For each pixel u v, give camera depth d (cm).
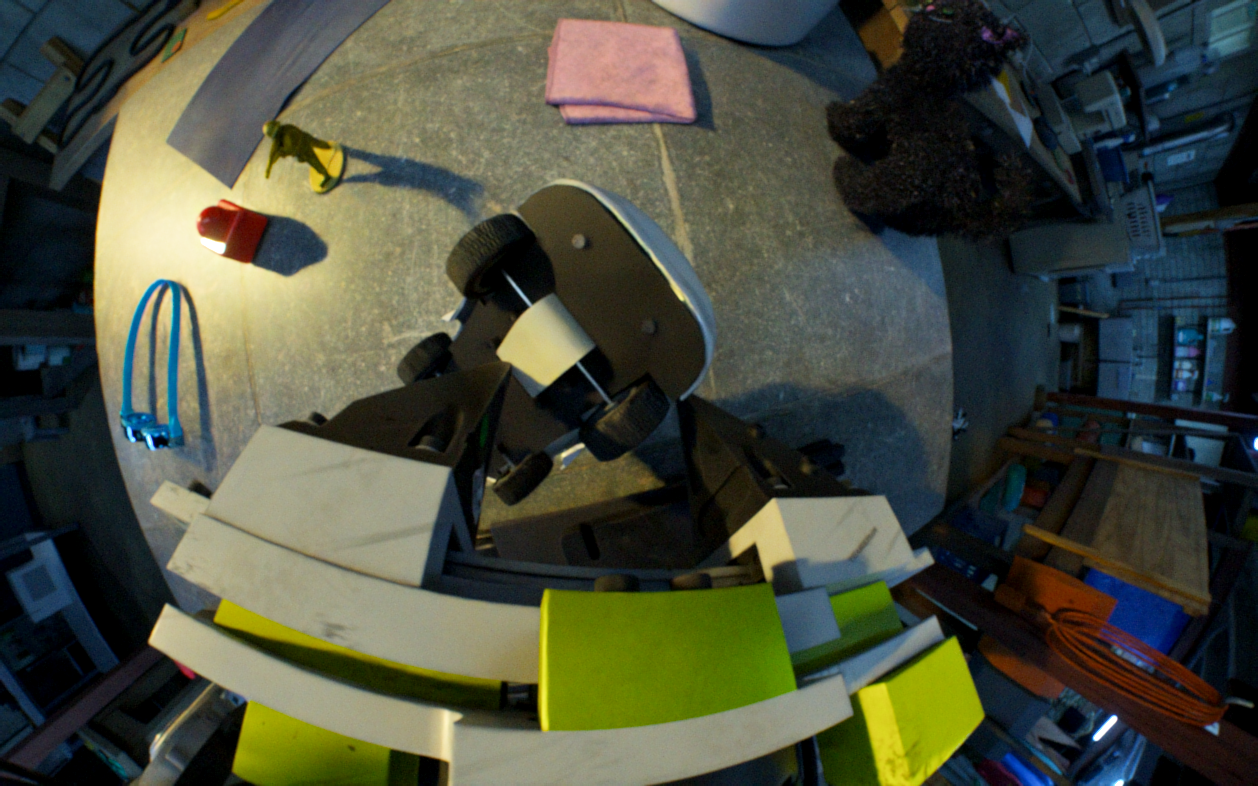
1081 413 124.8
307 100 15.7
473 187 20.9
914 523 34.3
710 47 22.5
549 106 21.0
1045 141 35.8
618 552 21.2
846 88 25.7
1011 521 186.5
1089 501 60.7
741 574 6.4
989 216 13.8
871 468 30.8
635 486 25.8
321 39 14.1
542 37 19.6
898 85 15.7
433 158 19.9
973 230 15.6
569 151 21.9
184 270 14.6
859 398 29.3
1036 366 168.2
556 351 9.4
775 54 23.7
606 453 9.6
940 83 13.2
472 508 7.0
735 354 26.1
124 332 12.2
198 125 11.6
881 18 29.8
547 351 9.4
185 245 14.2
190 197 13.4
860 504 6.7
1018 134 33.9
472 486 7.0
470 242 8.0
